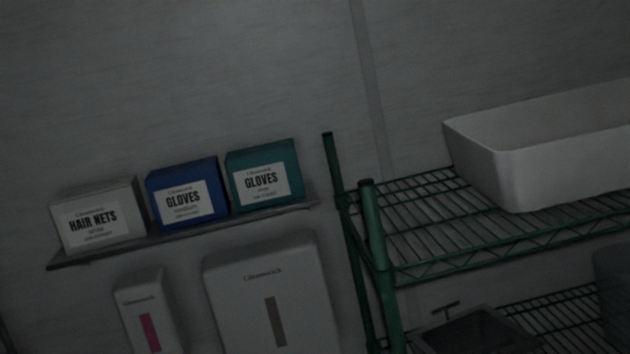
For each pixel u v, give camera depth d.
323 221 1.363
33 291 1.317
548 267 1.476
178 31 1.209
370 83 1.289
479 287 1.466
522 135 1.267
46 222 1.279
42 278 1.311
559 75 1.344
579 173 0.955
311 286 1.284
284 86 1.268
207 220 1.203
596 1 1.309
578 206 1.441
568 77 1.348
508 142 1.267
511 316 1.393
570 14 1.309
